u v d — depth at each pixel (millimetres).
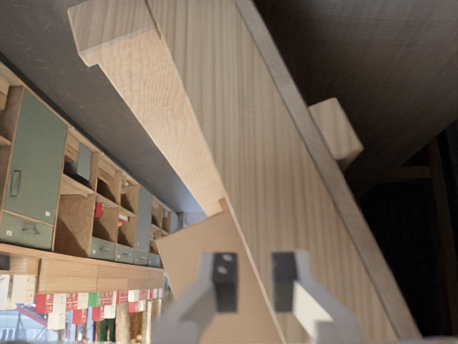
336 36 445
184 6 264
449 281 989
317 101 606
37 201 1977
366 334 194
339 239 210
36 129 1984
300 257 138
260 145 229
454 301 972
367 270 206
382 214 1792
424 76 533
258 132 232
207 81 245
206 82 245
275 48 251
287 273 132
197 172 673
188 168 636
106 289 2850
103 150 2998
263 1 387
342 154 226
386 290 201
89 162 2766
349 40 452
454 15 402
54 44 1692
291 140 230
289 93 240
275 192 220
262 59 248
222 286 131
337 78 538
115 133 2737
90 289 2564
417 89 570
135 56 325
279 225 214
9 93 1847
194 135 522
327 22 420
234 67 247
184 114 455
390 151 849
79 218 2679
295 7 396
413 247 1439
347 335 108
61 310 2137
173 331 111
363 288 202
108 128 2647
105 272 2845
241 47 252
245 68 247
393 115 662
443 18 408
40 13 1481
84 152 2688
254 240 212
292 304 135
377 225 1872
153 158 3300
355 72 523
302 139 230
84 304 2452
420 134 750
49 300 2012
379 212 1874
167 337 109
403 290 1564
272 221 215
